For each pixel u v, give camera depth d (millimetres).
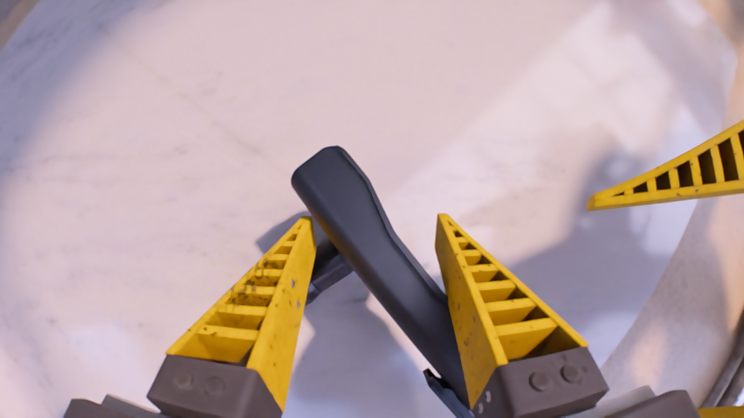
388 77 178
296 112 176
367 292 164
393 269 98
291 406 156
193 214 170
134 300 164
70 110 182
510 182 169
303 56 180
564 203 168
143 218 170
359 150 173
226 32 184
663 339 155
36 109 185
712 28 189
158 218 170
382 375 158
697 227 165
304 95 177
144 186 172
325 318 162
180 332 161
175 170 173
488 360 56
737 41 191
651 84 178
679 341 154
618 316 158
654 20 187
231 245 167
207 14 187
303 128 175
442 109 175
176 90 180
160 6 191
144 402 155
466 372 70
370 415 155
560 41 181
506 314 67
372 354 160
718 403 131
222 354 65
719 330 152
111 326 161
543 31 182
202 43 184
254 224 169
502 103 175
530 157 171
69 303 163
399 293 97
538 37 181
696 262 161
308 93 177
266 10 186
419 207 169
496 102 175
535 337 60
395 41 181
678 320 156
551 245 165
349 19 183
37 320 161
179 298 164
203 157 174
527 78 177
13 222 172
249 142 174
